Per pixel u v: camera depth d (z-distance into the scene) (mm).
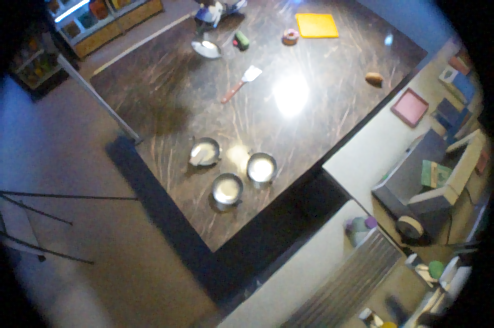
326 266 881
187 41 1366
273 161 1068
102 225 1818
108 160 2015
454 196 656
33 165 2011
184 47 1349
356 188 1006
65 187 1932
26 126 2169
